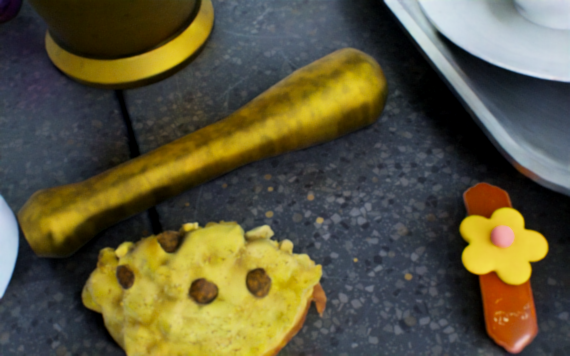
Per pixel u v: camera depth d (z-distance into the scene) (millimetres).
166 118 312
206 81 325
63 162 300
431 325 240
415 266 255
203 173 268
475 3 327
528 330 228
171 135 305
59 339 247
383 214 270
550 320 237
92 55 319
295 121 271
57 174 296
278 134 271
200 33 334
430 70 318
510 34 313
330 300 249
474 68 315
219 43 341
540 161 274
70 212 253
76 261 268
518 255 235
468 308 243
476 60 318
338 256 260
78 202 255
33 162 302
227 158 269
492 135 263
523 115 295
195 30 333
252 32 345
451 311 242
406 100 307
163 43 320
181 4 312
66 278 263
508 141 260
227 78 325
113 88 326
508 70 313
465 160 284
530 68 284
